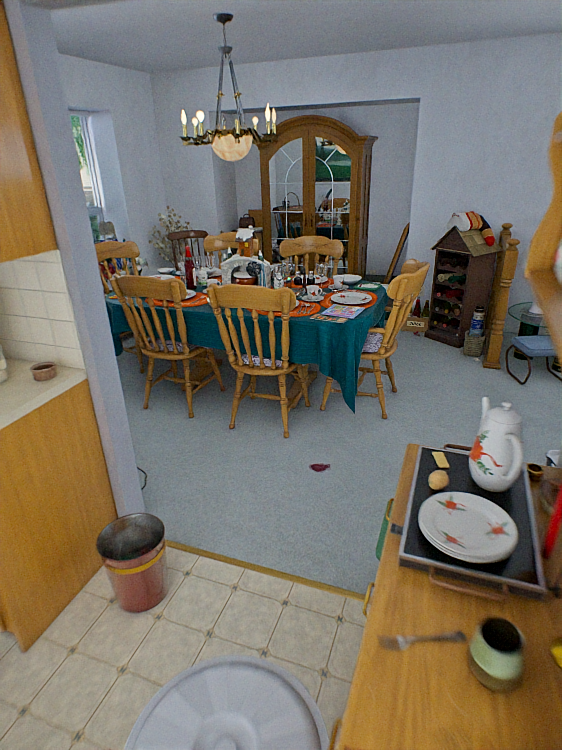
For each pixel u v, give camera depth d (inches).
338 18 120.85
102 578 81.91
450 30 136.95
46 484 69.53
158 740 41.17
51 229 64.61
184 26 123.80
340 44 150.55
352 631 71.55
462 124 161.97
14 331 75.93
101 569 83.71
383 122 188.68
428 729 29.37
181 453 115.57
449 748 28.41
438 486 46.47
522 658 30.36
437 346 173.06
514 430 43.76
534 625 35.51
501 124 158.16
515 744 28.50
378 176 197.41
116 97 176.29
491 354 153.43
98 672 66.96
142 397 143.08
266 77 177.42
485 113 158.46
